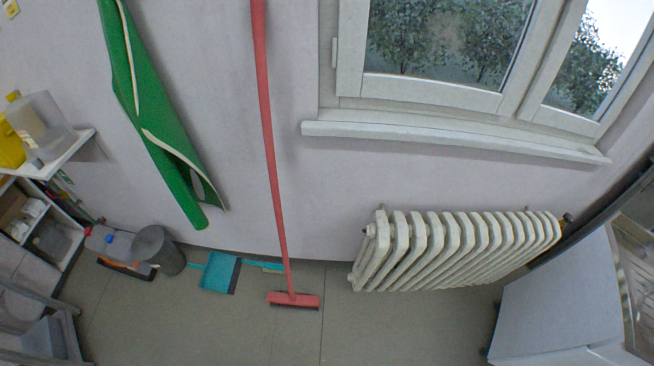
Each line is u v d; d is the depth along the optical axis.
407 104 0.534
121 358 0.730
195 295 1.059
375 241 0.620
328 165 0.634
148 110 0.396
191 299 1.040
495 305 0.944
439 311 0.987
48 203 0.897
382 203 0.752
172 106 0.508
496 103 0.469
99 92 0.465
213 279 1.134
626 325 0.193
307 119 0.523
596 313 0.309
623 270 0.279
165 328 0.902
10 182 0.620
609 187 0.572
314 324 0.984
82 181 0.847
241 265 1.210
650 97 0.248
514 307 0.748
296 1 0.329
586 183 0.576
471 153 0.551
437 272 0.734
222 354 0.849
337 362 0.846
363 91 0.502
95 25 0.323
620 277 0.280
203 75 0.445
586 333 0.306
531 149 0.468
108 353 0.728
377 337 0.924
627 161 0.444
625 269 0.279
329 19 0.400
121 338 0.808
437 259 0.649
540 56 0.361
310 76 0.441
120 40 0.308
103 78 0.433
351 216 0.827
